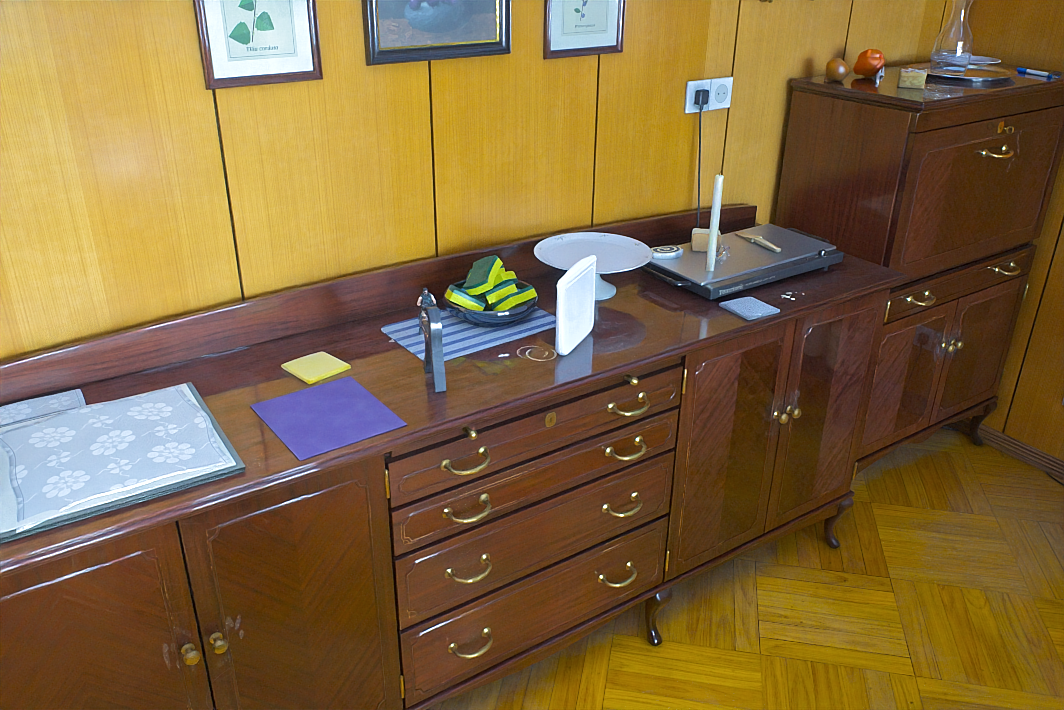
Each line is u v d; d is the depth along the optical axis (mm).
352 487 1619
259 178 1864
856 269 2395
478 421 1715
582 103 2257
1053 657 2361
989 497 3013
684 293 2233
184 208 1801
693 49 2396
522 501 1885
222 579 1535
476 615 1937
